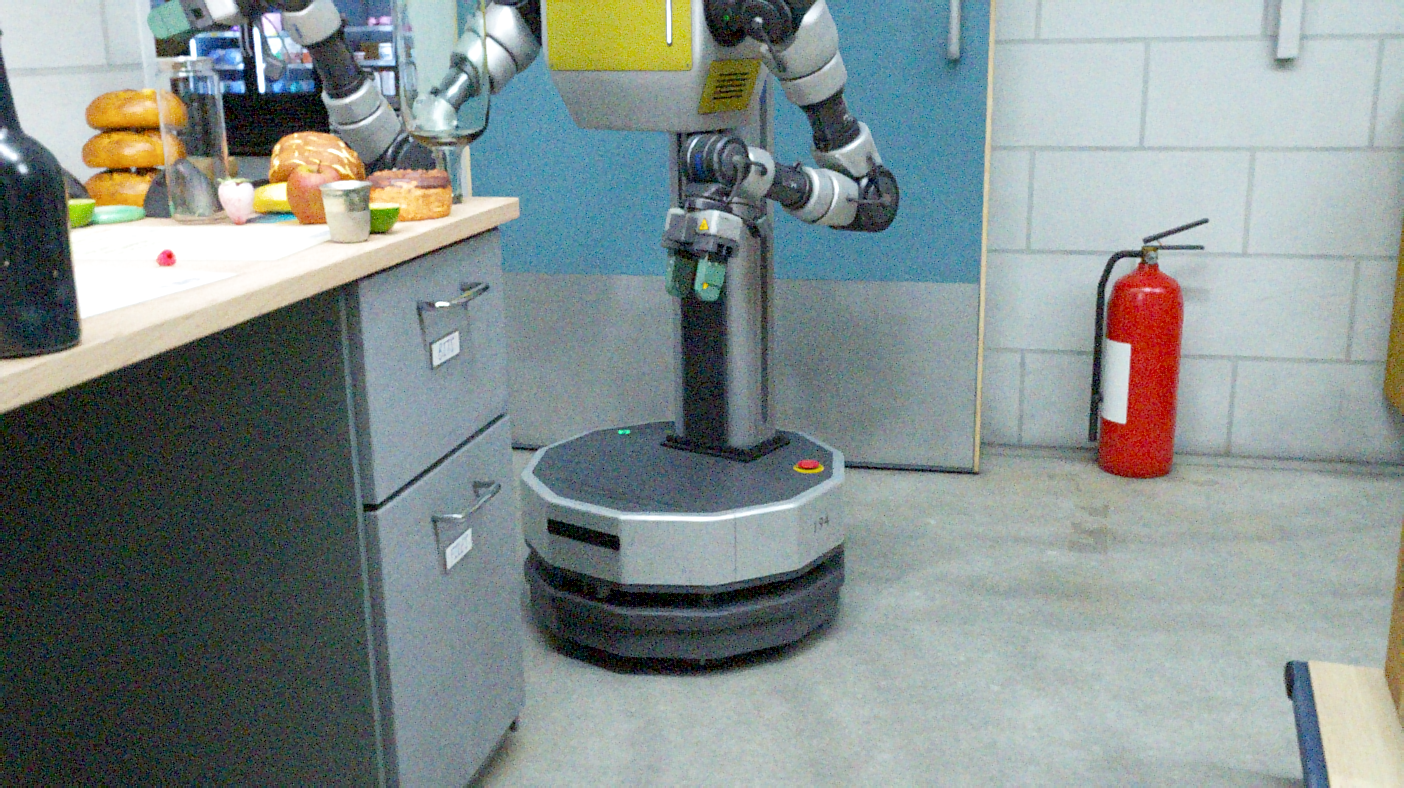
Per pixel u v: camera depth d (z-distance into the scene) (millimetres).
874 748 1844
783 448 2282
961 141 2782
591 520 2014
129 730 1518
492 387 1677
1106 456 2946
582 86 2004
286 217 1548
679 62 1887
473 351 1614
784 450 2272
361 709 1440
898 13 2747
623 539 1990
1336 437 2985
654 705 1973
